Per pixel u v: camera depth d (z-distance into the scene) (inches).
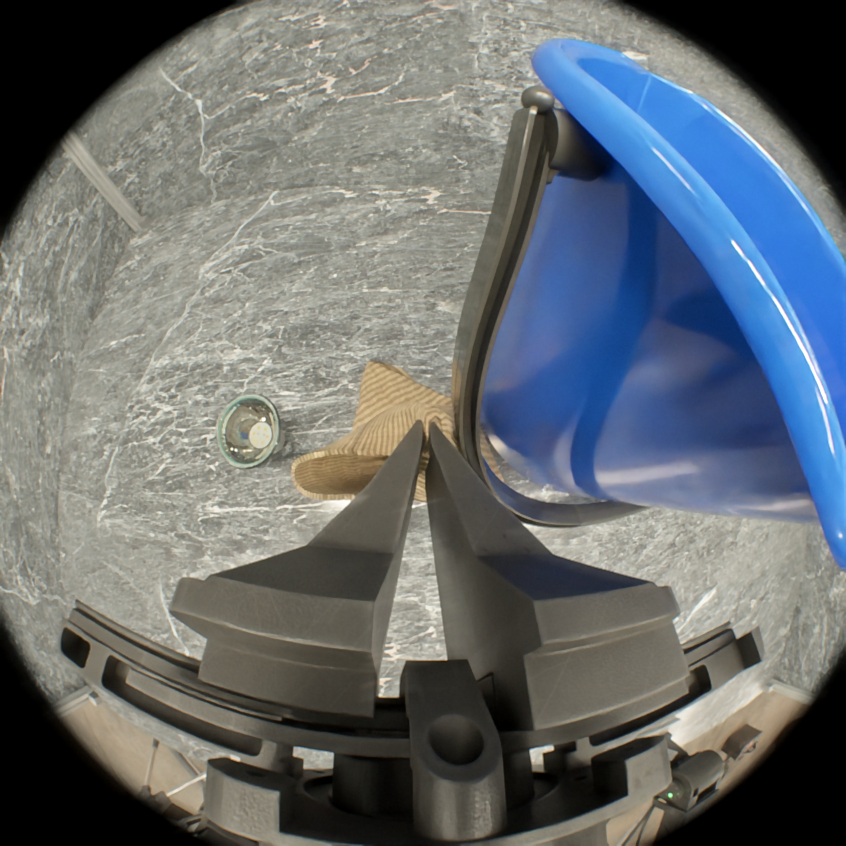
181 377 11.13
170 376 11.10
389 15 4.12
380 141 10.65
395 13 4.04
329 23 4.16
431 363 11.84
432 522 3.57
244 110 7.54
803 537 11.75
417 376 11.71
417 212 13.20
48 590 7.07
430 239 12.91
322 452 4.76
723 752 30.58
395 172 12.64
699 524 11.41
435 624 10.19
